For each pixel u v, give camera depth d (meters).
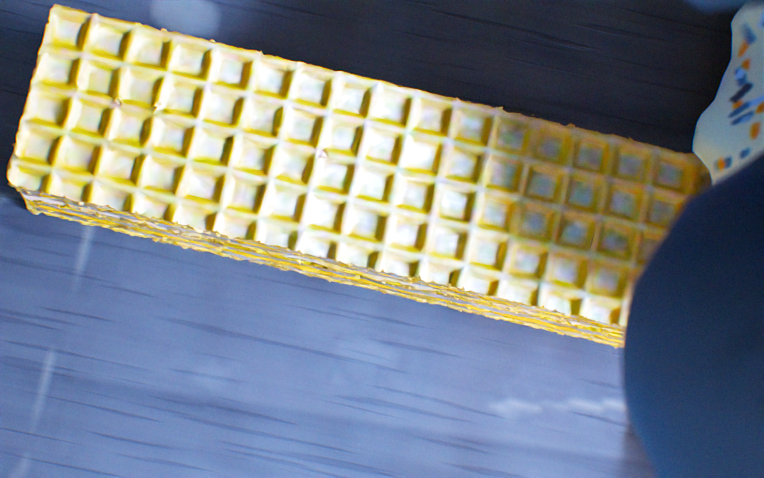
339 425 0.227
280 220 0.206
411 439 0.227
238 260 0.230
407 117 0.209
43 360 0.226
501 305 0.217
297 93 0.209
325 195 0.207
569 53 0.238
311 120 0.209
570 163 0.210
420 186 0.209
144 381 0.226
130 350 0.227
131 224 0.219
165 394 0.226
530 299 0.208
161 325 0.227
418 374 0.229
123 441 0.225
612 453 0.229
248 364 0.227
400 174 0.208
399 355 0.229
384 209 0.207
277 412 0.227
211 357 0.227
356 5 0.236
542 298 0.207
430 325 0.230
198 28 0.234
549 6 0.238
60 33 0.209
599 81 0.237
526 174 0.209
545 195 0.210
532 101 0.236
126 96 0.208
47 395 0.225
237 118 0.208
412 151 0.210
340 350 0.229
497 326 0.231
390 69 0.235
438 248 0.208
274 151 0.207
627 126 0.236
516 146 0.211
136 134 0.207
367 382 0.228
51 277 0.227
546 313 0.214
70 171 0.205
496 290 0.207
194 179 0.207
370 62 0.235
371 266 0.206
